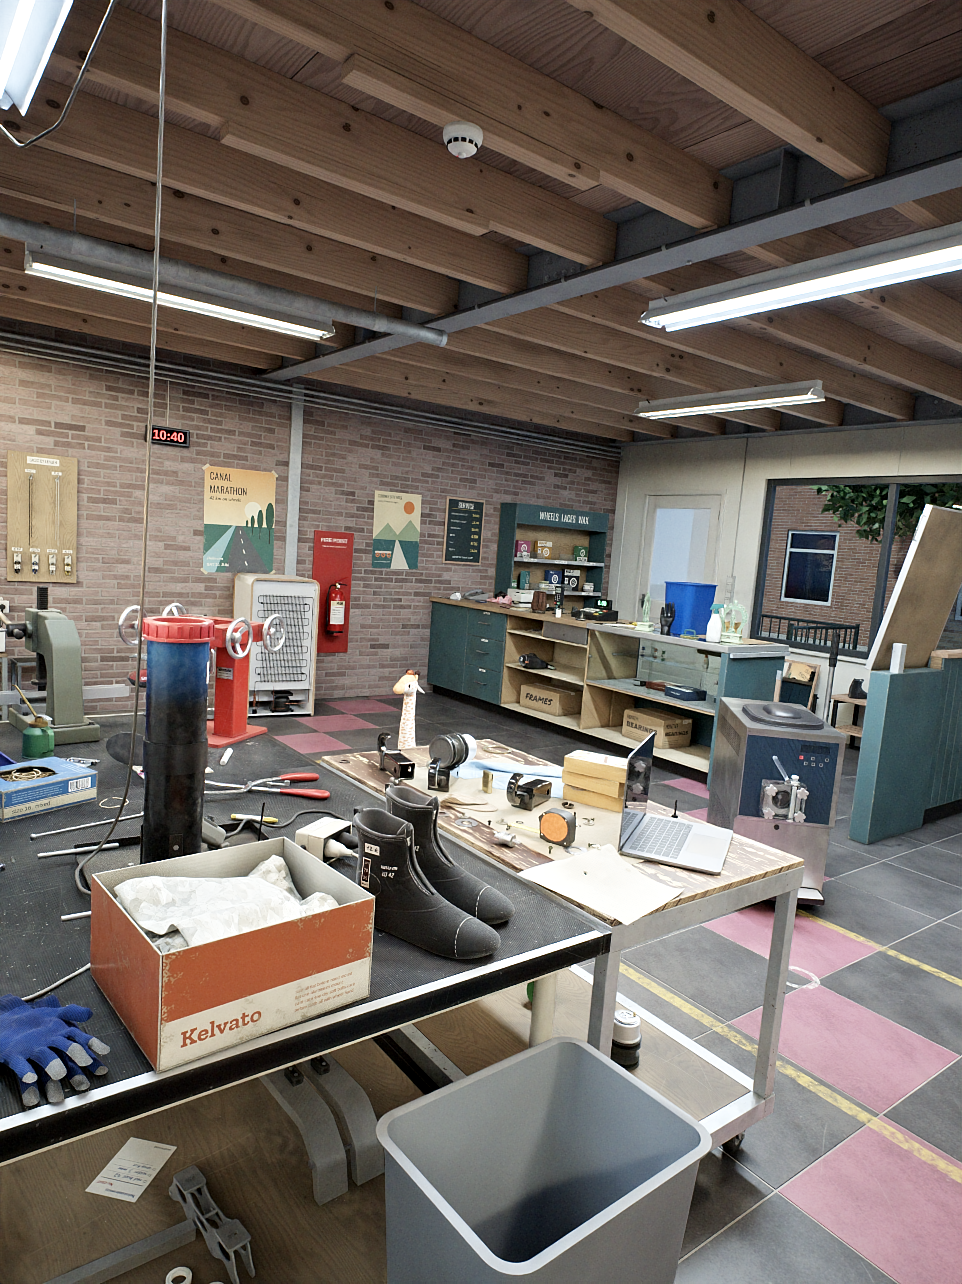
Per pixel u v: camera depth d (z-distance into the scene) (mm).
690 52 2032
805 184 2846
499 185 3156
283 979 1116
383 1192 1610
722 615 5512
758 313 4210
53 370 5699
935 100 2460
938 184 2537
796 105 2306
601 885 1657
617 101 2615
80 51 2271
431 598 7832
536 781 2199
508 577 8124
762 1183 1948
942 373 5458
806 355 5515
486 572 8241
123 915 1098
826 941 3251
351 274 4107
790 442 7465
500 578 8227
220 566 6598
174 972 1010
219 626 2535
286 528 6880
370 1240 1498
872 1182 1978
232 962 1061
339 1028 1156
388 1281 1186
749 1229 1810
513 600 7286
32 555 5748
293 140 2658
